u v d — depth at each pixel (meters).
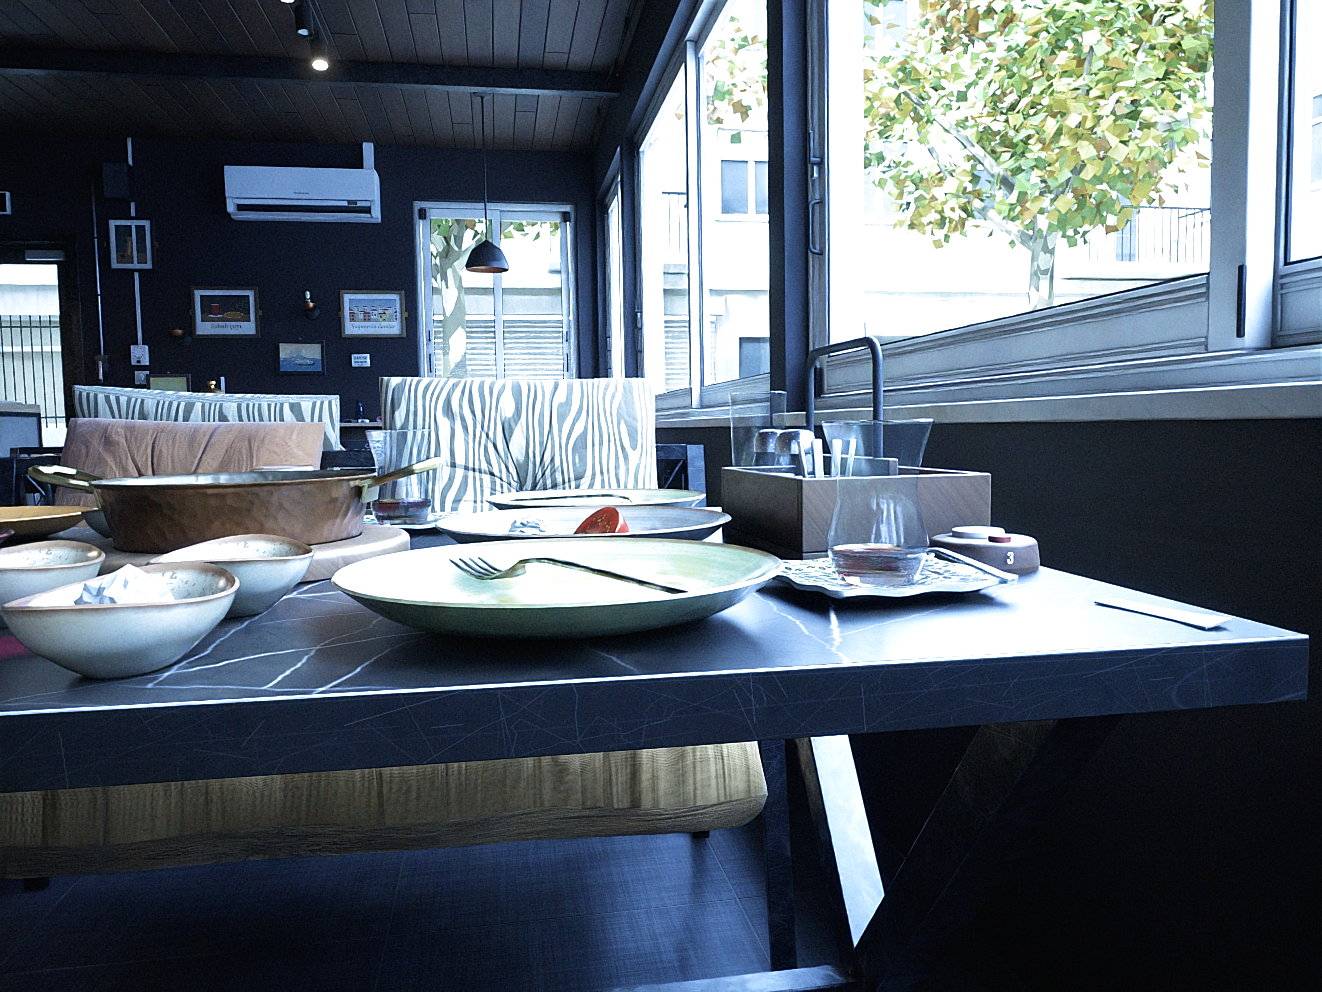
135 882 1.754
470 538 0.655
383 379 1.699
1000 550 0.593
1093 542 1.106
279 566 0.486
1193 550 0.945
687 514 0.804
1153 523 1.003
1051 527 1.190
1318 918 0.808
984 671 0.391
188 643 0.388
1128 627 0.438
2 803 1.071
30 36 4.293
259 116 5.453
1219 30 0.974
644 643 0.424
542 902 1.660
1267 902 0.863
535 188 6.251
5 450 4.136
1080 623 0.449
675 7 3.437
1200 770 0.944
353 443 2.677
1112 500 1.069
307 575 0.610
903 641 0.419
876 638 0.425
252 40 4.399
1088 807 1.130
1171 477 0.974
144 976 1.446
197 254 5.914
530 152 6.228
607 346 6.293
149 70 4.499
